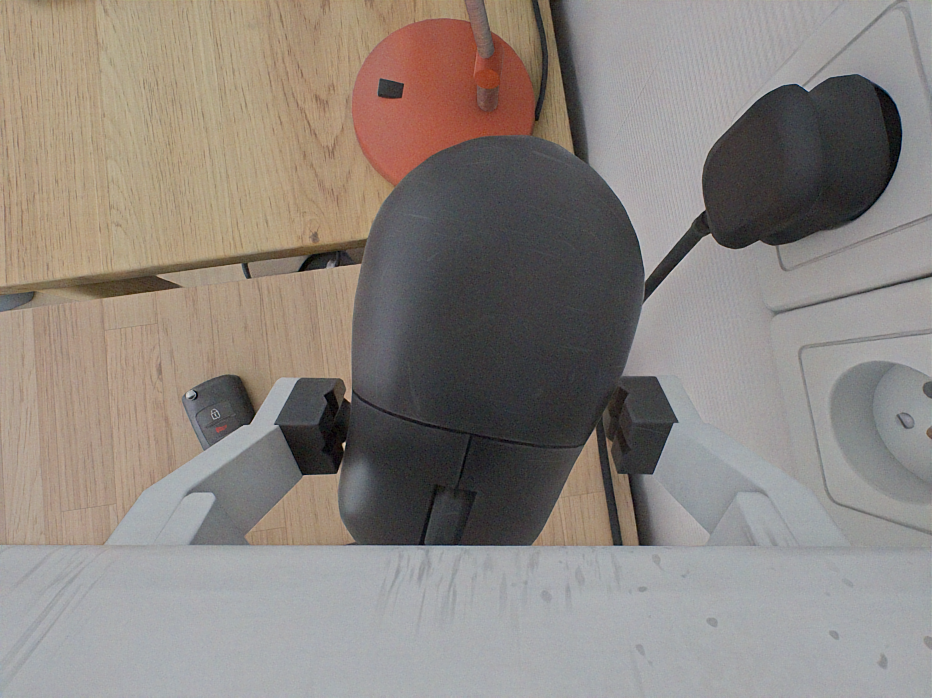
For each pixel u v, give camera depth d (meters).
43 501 0.316
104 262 0.331
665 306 0.255
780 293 0.150
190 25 0.348
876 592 0.051
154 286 0.538
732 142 0.127
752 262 0.175
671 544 0.294
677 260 0.185
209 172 0.338
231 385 0.310
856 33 0.111
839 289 0.126
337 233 0.335
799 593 0.051
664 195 0.238
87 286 0.441
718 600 0.050
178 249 0.332
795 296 0.143
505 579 0.053
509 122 0.323
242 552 0.057
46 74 0.343
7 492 0.316
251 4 0.350
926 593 0.050
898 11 0.100
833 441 0.136
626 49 0.259
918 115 0.099
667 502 0.291
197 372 0.325
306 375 0.325
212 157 0.339
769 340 0.171
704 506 0.084
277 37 0.348
